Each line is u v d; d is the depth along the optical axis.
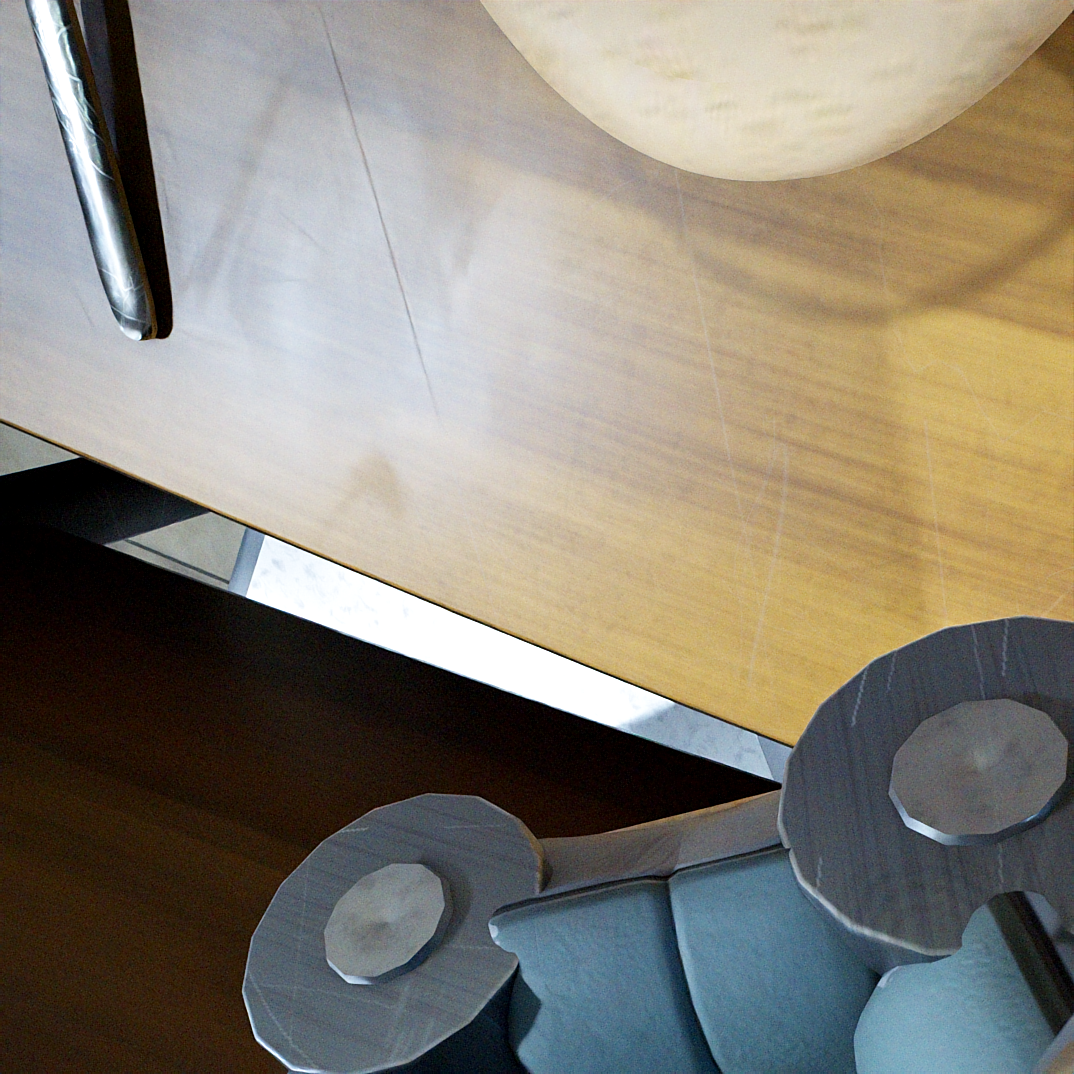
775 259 0.184
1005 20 0.113
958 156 0.167
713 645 0.226
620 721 0.826
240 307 0.233
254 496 0.259
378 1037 0.050
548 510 0.226
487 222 0.201
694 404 0.201
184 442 0.259
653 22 0.122
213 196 0.223
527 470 0.224
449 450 0.229
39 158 0.236
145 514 0.407
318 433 0.241
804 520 0.204
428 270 0.211
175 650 0.315
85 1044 0.195
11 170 0.241
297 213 0.217
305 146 0.209
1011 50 0.117
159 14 0.209
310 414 0.240
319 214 0.215
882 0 0.113
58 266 0.248
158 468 0.267
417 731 0.296
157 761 0.269
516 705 0.315
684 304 0.193
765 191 0.179
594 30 0.125
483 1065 0.052
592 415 0.211
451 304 0.212
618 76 0.127
